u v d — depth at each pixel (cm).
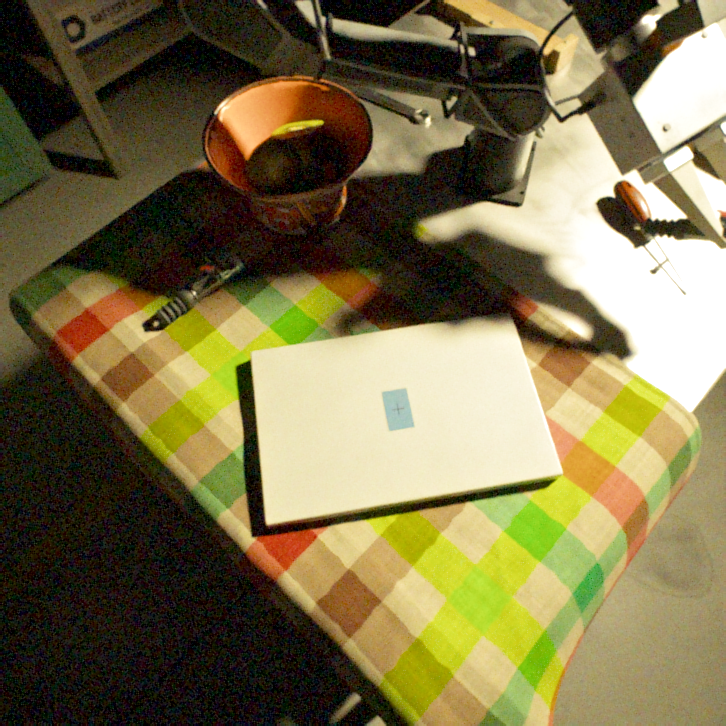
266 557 51.4
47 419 138.9
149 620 118.7
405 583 49.9
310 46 53.4
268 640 116.5
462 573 50.4
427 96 58.8
